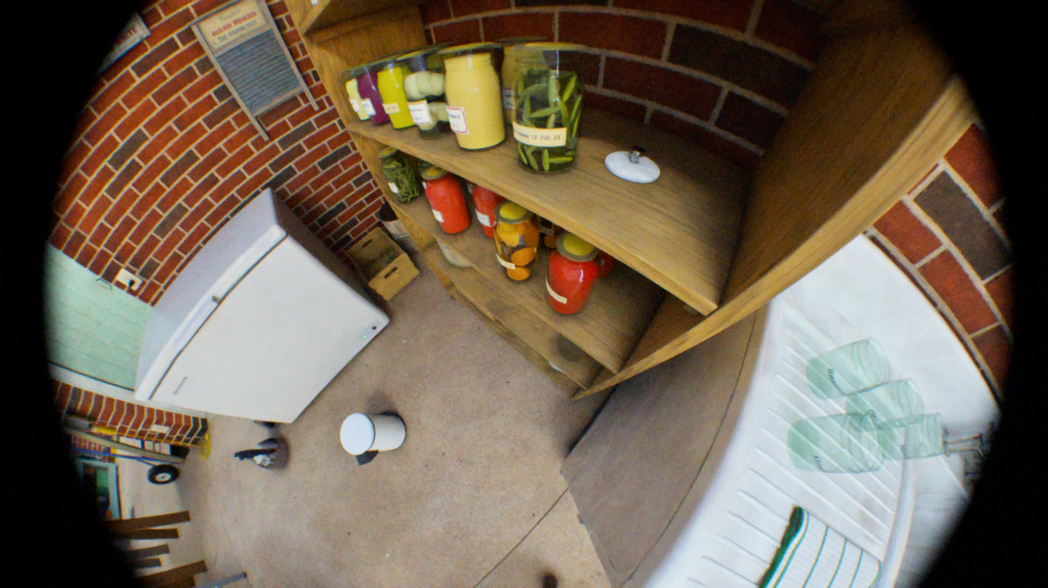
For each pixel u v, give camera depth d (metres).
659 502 0.228
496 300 0.834
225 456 0.795
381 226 1.495
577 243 0.338
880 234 0.162
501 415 1.026
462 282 0.879
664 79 0.270
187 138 0.375
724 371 0.306
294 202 0.940
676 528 0.169
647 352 0.304
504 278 0.519
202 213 0.566
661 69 0.261
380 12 0.319
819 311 0.257
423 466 0.906
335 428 0.974
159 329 0.358
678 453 0.275
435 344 1.213
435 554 0.701
